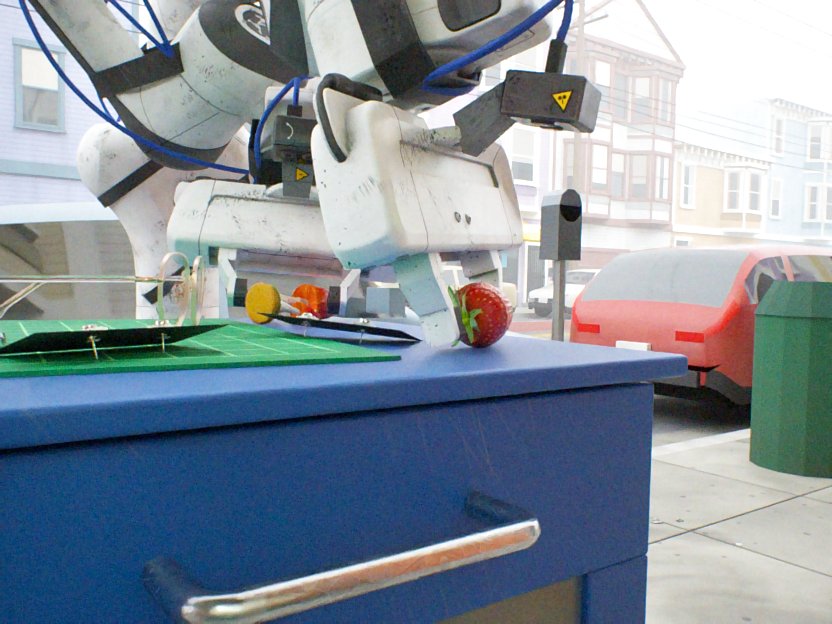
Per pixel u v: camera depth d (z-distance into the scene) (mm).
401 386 288
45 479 227
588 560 381
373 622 303
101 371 282
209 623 217
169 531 251
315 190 639
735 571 2657
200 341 397
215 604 218
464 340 415
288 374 290
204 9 648
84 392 238
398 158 347
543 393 359
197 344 380
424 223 354
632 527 401
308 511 282
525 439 349
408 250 337
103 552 239
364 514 298
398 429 305
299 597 230
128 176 954
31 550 226
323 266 635
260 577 272
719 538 2997
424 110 450
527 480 352
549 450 359
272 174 657
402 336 442
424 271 371
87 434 221
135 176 955
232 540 265
